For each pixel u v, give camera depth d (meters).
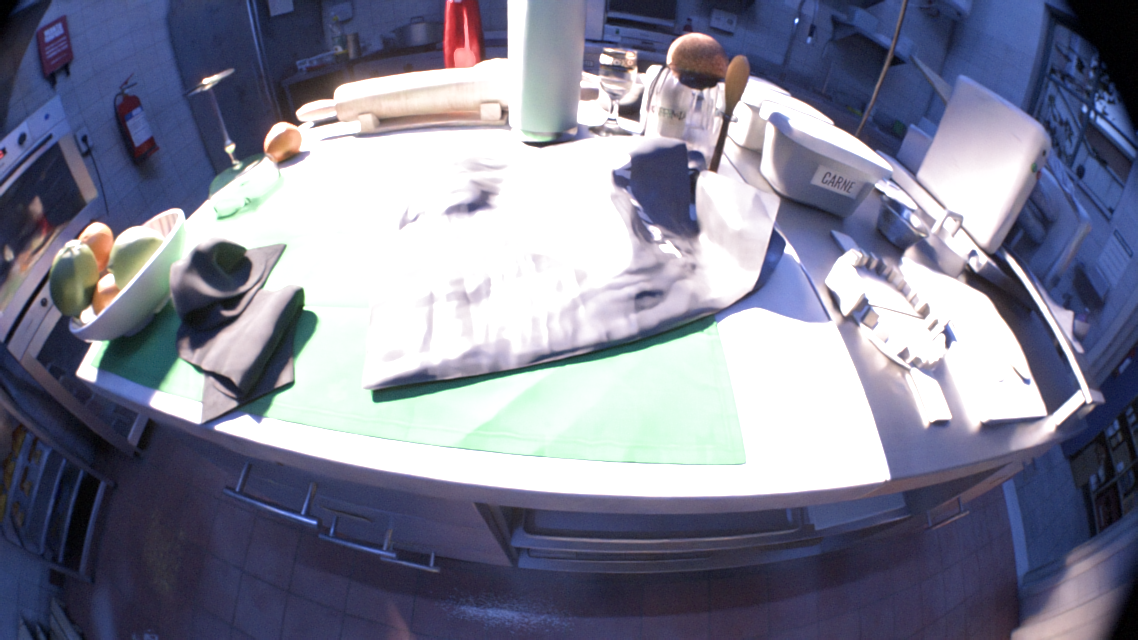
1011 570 0.528
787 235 0.289
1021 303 0.327
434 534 0.449
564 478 0.156
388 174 0.328
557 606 0.816
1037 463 0.822
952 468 0.145
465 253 0.228
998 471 0.272
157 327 0.202
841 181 0.291
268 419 0.165
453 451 0.162
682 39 0.262
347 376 0.183
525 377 0.186
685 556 0.789
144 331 0.200
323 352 0.192
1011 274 0.284
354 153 0.379
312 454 0.157
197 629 0.599
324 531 0.890
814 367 0.196
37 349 0.365
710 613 0.785
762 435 0.169
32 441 0.403
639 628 0.774
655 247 0.224
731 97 0.269
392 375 0.176
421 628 0.758
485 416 0.173
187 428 0.173
